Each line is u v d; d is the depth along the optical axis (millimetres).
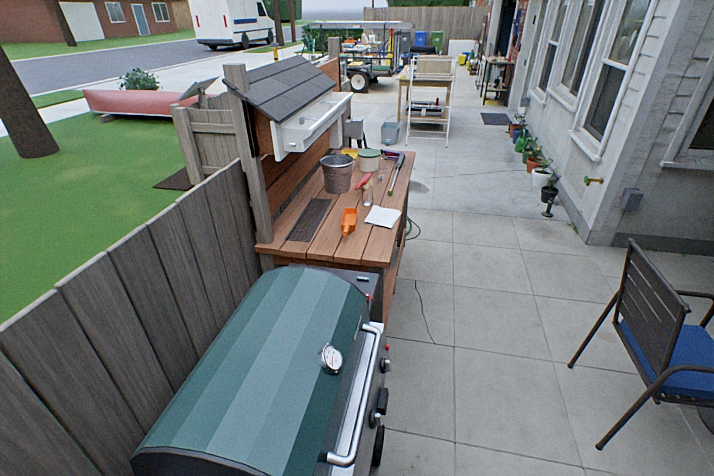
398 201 2064
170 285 1194
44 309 795
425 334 2332
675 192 2830
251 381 834
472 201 3921
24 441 782
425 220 3579
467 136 5888
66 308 845
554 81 4554
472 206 3823
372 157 2367
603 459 1682
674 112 2554
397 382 2035
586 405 1910
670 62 2402
